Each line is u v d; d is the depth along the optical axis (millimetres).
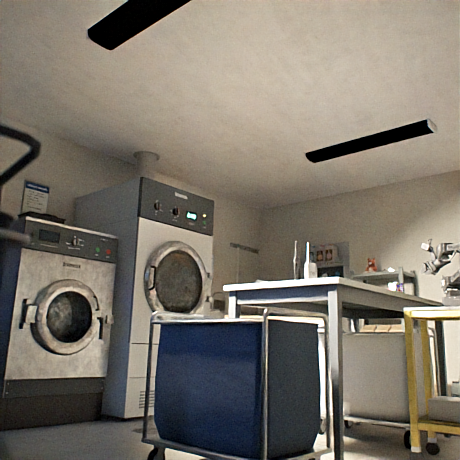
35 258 3365
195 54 3251
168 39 3099
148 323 3806
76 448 2633
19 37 3122
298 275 2559
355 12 2802
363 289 2581
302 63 3320
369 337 3152
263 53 3219
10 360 3141
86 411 3529
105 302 3743
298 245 6354
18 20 2956
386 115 4023
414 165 5094
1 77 3606
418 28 2925
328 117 4087
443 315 2523
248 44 3127
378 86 3583
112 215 4149
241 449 1902
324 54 3211
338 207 6067
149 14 2760
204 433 2029
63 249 3529
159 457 2206
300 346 2105
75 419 3456
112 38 2988
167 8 2707
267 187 5933
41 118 4255
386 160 4980
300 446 2032
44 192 4422
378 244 5615
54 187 4521
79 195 4712
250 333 1970
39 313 3276
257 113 4052
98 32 2951
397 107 3885
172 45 3160
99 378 3618
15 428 3135
